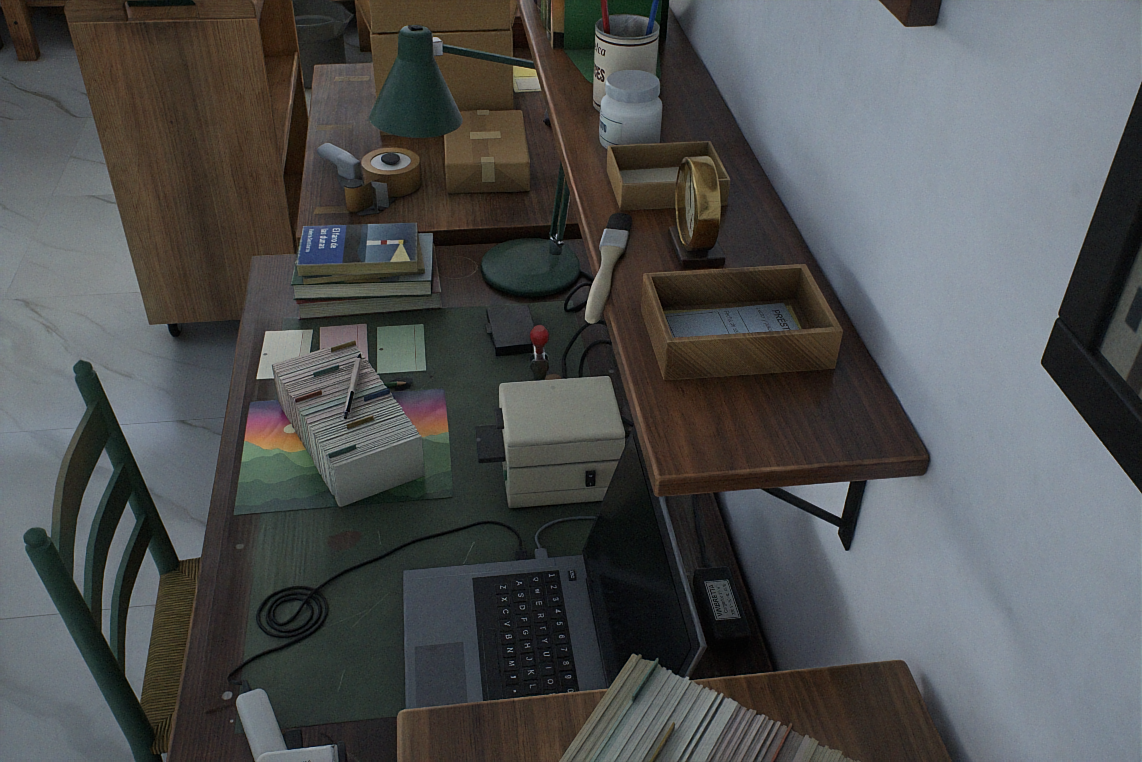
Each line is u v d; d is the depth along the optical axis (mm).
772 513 1300
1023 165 708
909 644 936
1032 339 711
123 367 2943
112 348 3008
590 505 1494
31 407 2808
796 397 920
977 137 764
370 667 1280
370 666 1281
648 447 869
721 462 855
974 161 770
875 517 990
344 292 1809
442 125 1630
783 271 1003
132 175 2659
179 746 1197
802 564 1203
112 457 1662
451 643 1290
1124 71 603
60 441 2710
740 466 852
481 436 1490
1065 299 627
